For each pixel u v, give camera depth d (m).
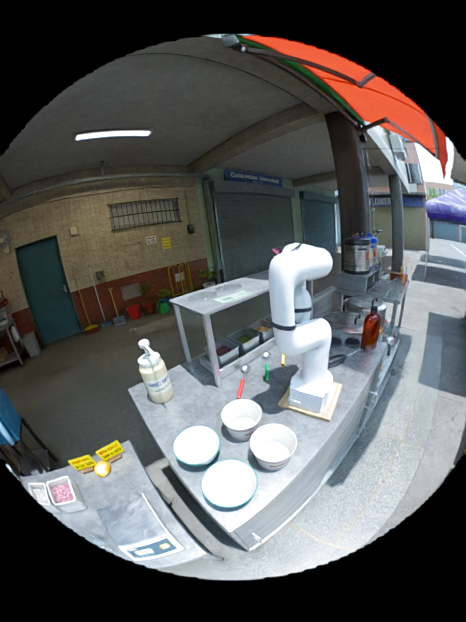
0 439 0.556
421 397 1.297
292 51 0.626
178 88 1.544
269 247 6.840
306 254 0.470
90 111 1.412
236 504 0.342
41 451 0.972
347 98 1.293
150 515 0.402
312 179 6.431
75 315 3.710
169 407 0.696
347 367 0.767
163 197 4.326
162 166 4.113
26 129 0.825
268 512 0.419
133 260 4.221
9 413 0.751
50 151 1.835
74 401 1.842
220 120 2.544
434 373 1.481
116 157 3.077
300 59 0.629
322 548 0.490
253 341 0.941
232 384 0.786
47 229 2.942
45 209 2.808
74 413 1.665
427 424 1.027
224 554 0.567
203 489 0.361
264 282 0.943
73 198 3.124
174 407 0.694
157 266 4.601
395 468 0.838
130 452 0.693
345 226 2.375
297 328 0.532
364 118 1.667
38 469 0.785
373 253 1.780
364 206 2.124
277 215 6.821
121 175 3.320
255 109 2.264
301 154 4.305
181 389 0.787
